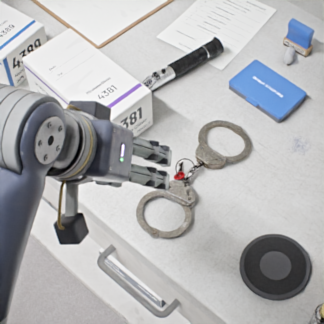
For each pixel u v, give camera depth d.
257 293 0.788
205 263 0.825
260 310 0.783
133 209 0.877
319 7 1.093
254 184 0.899
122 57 1.055
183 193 0.875
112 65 0.934
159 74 0.990
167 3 1.134
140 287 1.545
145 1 1.138
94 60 0.941
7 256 0.460
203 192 0.892
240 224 0.860
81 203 0.887
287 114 0.967
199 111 0.981
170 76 1.002
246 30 1.092
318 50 1.063
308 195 0.886
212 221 0.864
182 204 0.870
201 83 1.017
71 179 0.554
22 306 1.727
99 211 0.875
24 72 1.015
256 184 0.899
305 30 1.013
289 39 1.053
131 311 1.543
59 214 0.542
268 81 0.994
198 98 0.998
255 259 0.817
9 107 0.452
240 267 0.811
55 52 0.953
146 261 0.843
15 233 0.461
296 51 1.058
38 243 1.850
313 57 1.052
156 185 0.669
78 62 0.939
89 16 1.115
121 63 1.046
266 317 0.777
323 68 1.037
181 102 0.993
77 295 1.749
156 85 0.995
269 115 0.968
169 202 0.883
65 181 0.553
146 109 0.923
